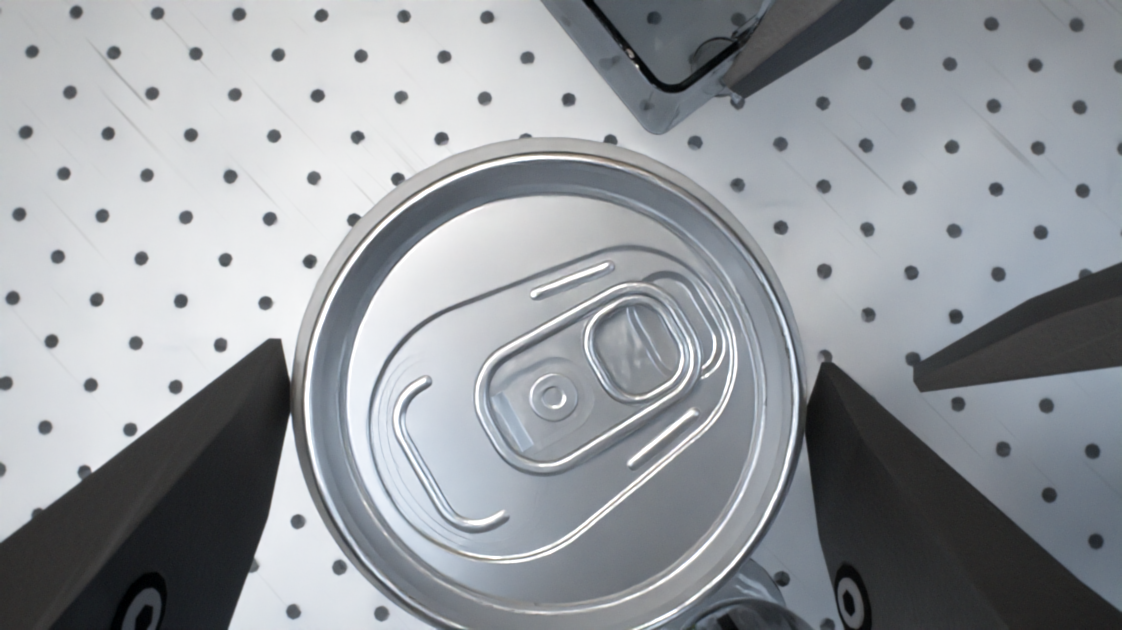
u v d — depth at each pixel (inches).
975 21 13.84
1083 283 3.80
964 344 3.81
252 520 3.76
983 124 13.68
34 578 2.63
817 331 13.42
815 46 3.97
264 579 13.23
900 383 13.33
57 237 13.79
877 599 3.49
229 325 13.61
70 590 2.59
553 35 13.95
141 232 13.77
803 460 13.24
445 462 3.60
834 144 13.69
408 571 3.58
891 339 13.39
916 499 3.21
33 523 2.84
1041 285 13.42
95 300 13.87
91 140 13.93
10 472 13.46
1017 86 13.73
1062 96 13.70
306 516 13.31
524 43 13.94
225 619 3.63
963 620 2.91
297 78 13.96
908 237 13.53
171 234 13.76
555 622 3.60
